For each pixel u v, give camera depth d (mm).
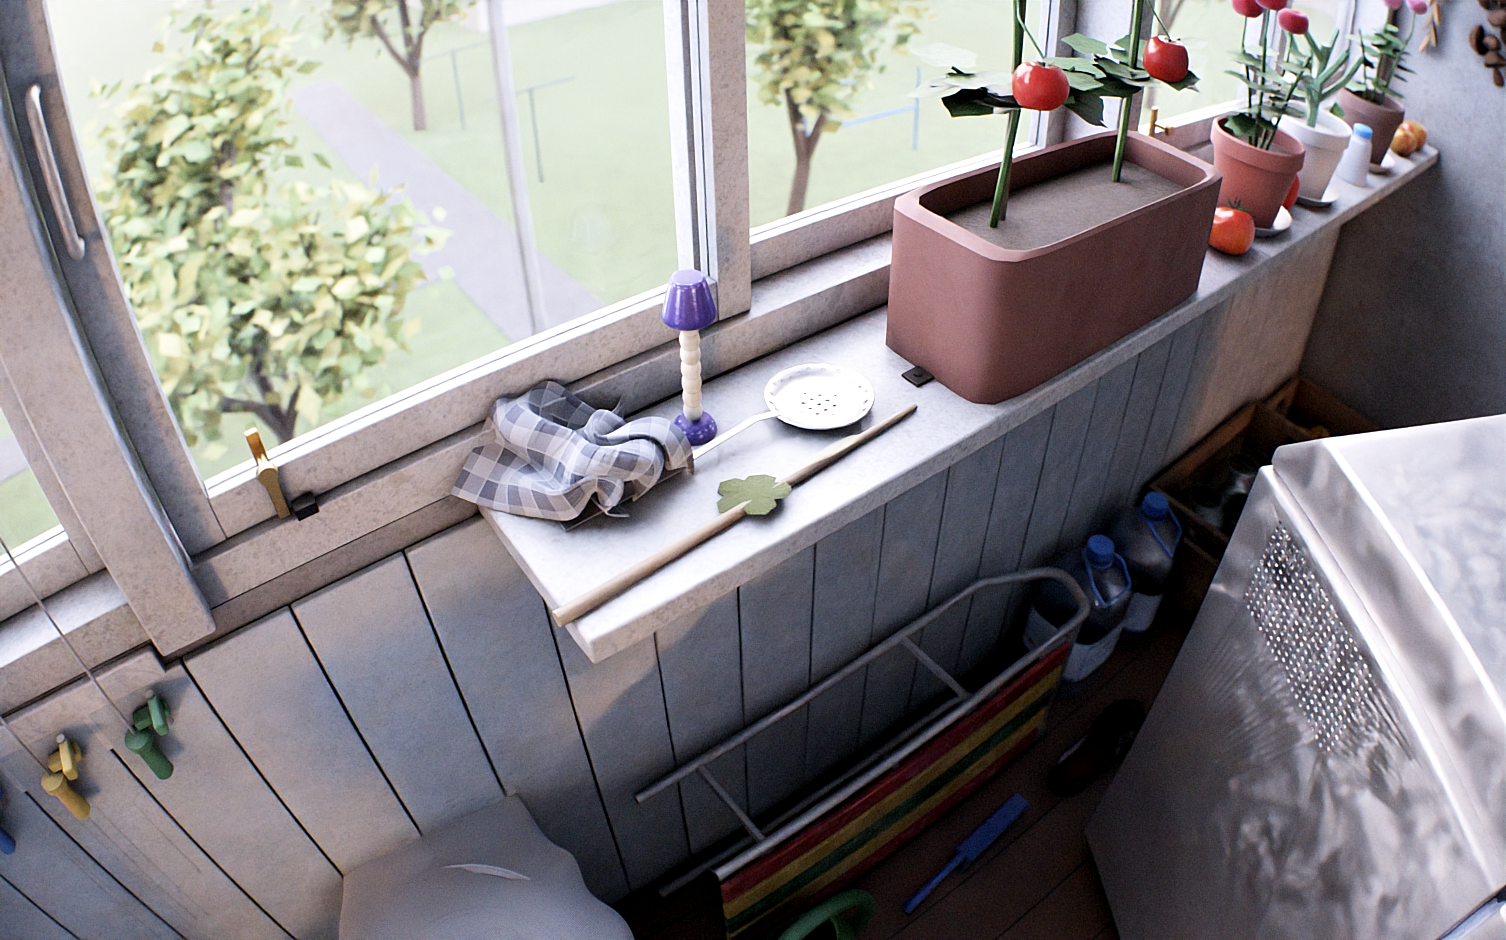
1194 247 1025
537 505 796
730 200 871
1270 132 1226
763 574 1180
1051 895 1440
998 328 866
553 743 1104
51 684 640
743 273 930
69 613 648
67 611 650
